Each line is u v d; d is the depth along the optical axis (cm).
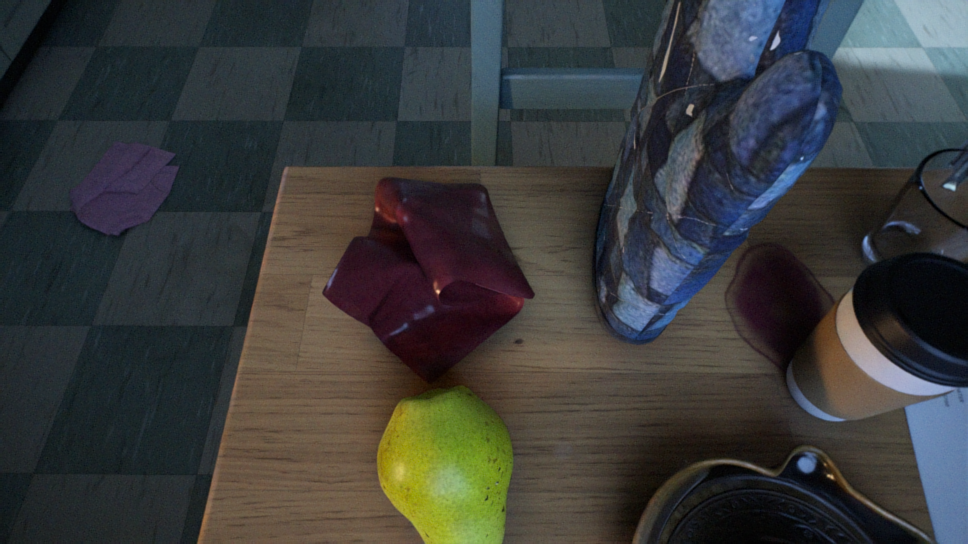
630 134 30.4
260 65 161.3
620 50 164.0
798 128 15.4
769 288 37.4
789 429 32.7
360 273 31.3
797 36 19.8
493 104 58.2
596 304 36.1
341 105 152.9
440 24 170.5
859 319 25.7
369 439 32.5
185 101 153.9
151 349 116.5
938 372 24.0
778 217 40.5
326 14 173.2
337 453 32.1
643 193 25.3
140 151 142.4
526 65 160.9
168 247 129.5
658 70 25.7
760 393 33.8
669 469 31.6
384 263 32.2
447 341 34.4
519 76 56.4
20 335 118.3
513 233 39.8
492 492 26.2
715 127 19.0
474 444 25.8
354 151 144.3
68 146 145.7
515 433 32.6
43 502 101.5
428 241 33.1
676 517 29.8
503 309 36.0
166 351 116.3
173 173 140.4
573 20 171.3
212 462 104.9
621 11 173.5
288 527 30.1
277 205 41.3
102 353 116.1
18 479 103.5
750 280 37.7
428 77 158.5
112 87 156.9
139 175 139.0
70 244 130.0
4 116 151.3
